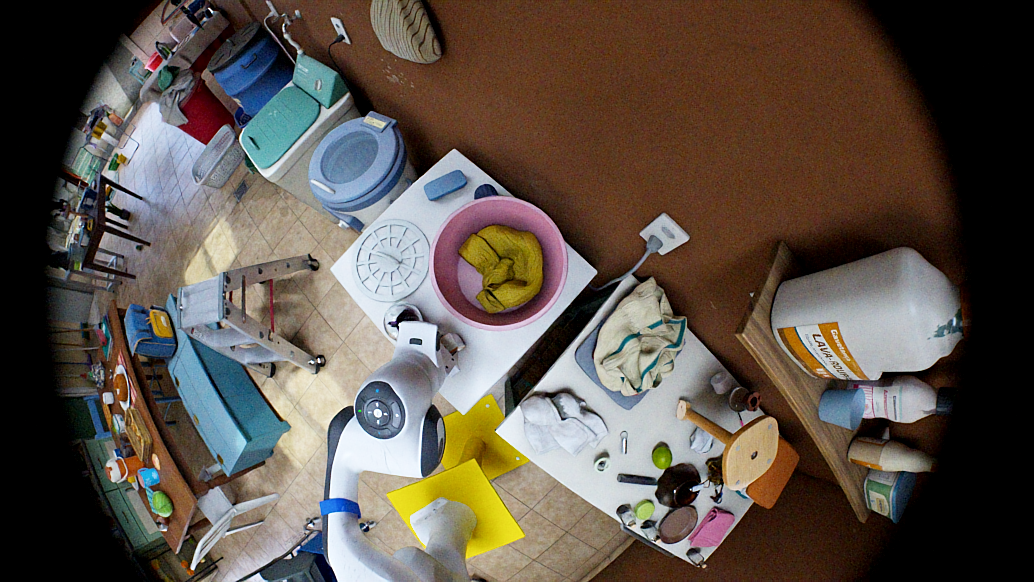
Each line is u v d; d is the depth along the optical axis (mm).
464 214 760
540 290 817
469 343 822
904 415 166
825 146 191
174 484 734
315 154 949
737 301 547
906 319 111
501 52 464
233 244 1729
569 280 852
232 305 960
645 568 1137
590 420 727
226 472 1051
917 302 100
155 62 1679
